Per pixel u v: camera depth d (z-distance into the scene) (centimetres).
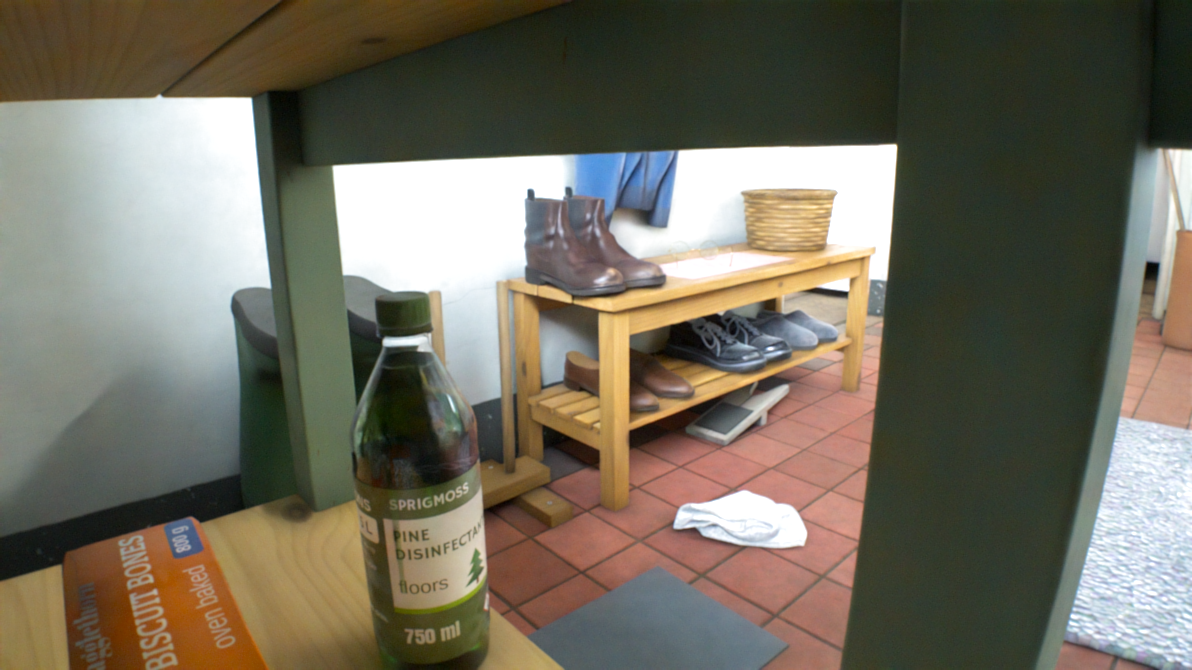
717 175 195.6
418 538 38.6
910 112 16.1
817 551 119.7
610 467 134.4
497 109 34.0
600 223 143.2
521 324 150.8
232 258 112.5
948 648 17.4
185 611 19.8
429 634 40.3
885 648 18.9
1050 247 14.1
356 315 98.2
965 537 16.6
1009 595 15.9
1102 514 121.8
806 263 167.7
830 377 216.6
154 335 106.1
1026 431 15.1
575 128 29.7
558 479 151.4
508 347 133.7
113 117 96.5
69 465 100.0
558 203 135.9
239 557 56.6
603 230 142.9
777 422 180.6
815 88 20.6
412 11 29.7
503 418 137.3
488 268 147.5
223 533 60.5
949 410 16.6
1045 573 15.1
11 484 94.5
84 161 95.0
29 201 90.9
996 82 14.4
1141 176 13.6
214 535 60.2
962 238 15.7
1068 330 14.1
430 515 38.5
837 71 19.9
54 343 96.3
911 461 17.6
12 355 92.5
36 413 96.0
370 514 39.0
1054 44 13.3
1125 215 12.9
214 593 20.8
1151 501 124.4
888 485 18.2
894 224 17.0
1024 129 14.1
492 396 154.5
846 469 151.5
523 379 153.9
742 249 191.8
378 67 43.7
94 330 99.9
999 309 15.2
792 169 350.6
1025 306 14.8
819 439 168.9
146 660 17.5
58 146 92.3
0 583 50.7
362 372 109.6
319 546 58.6
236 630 19.0
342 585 52.9
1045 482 14.9
